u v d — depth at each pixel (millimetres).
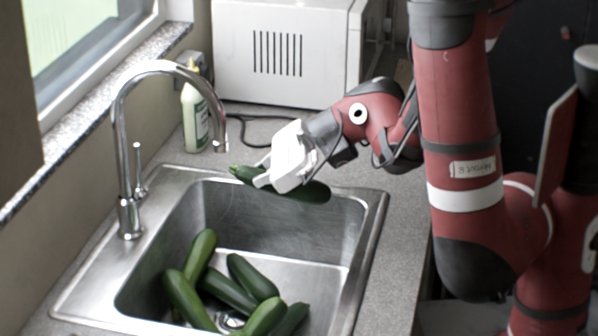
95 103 1569
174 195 1672
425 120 1102
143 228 1556
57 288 1405
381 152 1418
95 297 1384
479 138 1078
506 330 1528
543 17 2164
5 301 1254
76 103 1569
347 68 1925
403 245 1536
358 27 1868
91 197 1532
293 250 1766
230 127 1938
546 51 2209
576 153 1197
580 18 2140
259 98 2015
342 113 1496
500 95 2304
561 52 2200
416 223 1600
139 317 1493
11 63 604
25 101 632
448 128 1076
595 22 2135
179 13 1959
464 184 1099
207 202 1754
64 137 1448
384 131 1414
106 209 1606
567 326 1327
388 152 1390
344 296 1401
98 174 1551
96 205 1558
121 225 1526
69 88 1553
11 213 1248
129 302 1447
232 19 1927
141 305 1499
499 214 1132
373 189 1699
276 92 1997
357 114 1574
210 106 1366
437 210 1142
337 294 1678
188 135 1804
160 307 1590
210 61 2130
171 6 1954
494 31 1200
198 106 1775
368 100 1476
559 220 1261
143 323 1330
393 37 2193
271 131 1923
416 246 1534
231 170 1588
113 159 1612
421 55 1071
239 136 1900
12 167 625
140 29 1830
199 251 1635
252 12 1907
